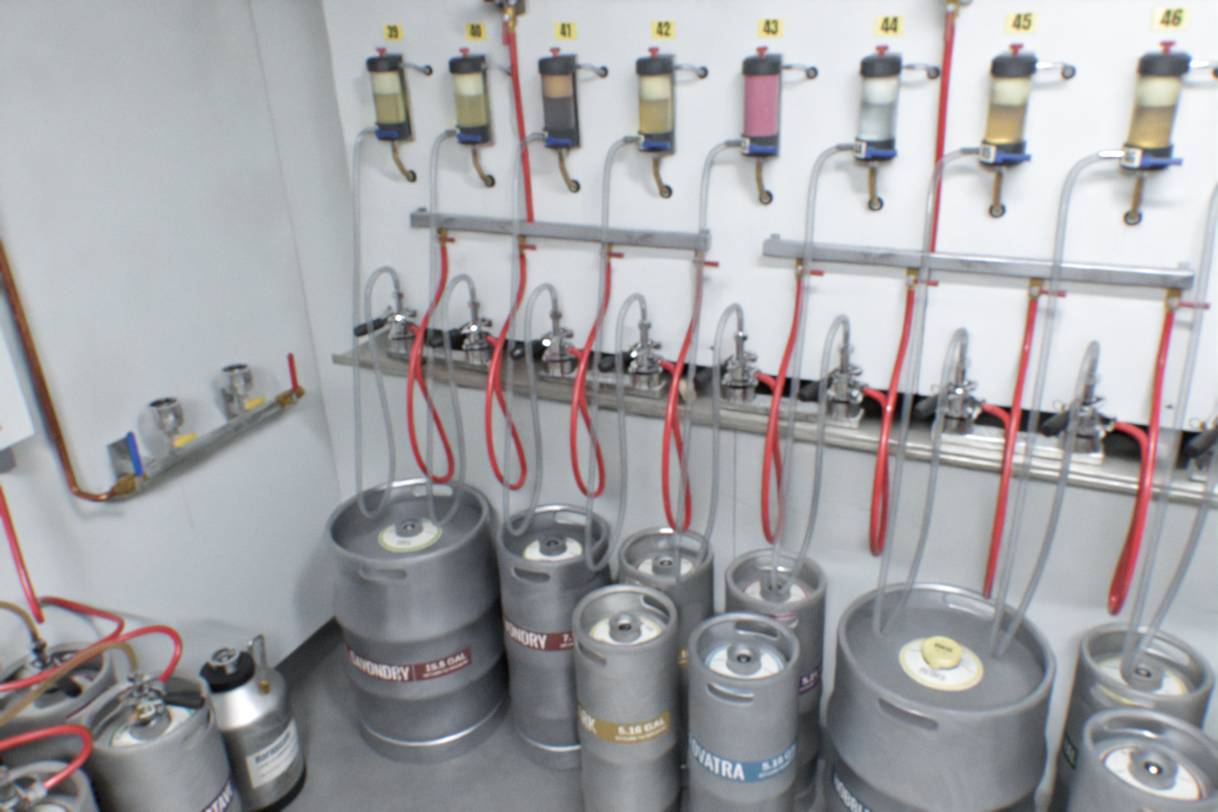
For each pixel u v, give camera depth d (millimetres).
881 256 1675
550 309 2052
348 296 2444
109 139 1957
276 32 2223
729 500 2191
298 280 2483
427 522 2396
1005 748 1707
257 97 2281
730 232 1812
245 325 2344
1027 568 1950
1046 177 1550
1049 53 1483
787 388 1926
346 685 2679
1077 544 1887
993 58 1467
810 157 1695
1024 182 1566
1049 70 1491
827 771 2027
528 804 2274
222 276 2261
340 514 2387
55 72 1841
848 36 1593
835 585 2159
